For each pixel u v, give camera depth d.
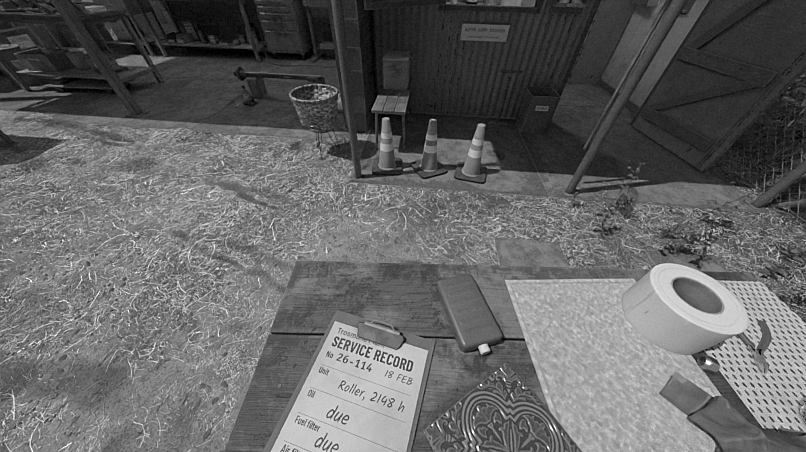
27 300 1.472
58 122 2.965
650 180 2.378
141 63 4.568
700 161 2.474
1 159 2.432
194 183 2.240
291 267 1.655
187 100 3.475
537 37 2.662
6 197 2.072
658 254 1.772
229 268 1.640
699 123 2.470
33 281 1.556
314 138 2.818
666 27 1.418
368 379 0.507
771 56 2.006
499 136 2.922
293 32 4.546
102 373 1.225
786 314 0.623
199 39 5.028
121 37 4.903
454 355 0.545
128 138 2.754
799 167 1.900
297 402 0.479
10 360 1.258
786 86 1.943
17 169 2.334
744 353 0.559
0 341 1.318
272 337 0.565
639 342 0.567
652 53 1.500
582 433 0.456
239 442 0.443
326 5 4.318
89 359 1.266
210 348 1.309
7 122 2.949
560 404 0.485
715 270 1.688
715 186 2.330
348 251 1.753
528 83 2.943
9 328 1.363
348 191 2.201
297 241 1.806
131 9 4.471
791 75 1.914
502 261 1.707
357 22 2.280
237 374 1.230
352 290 0.647
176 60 4.736
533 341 0.565
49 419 1.103
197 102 3.435
